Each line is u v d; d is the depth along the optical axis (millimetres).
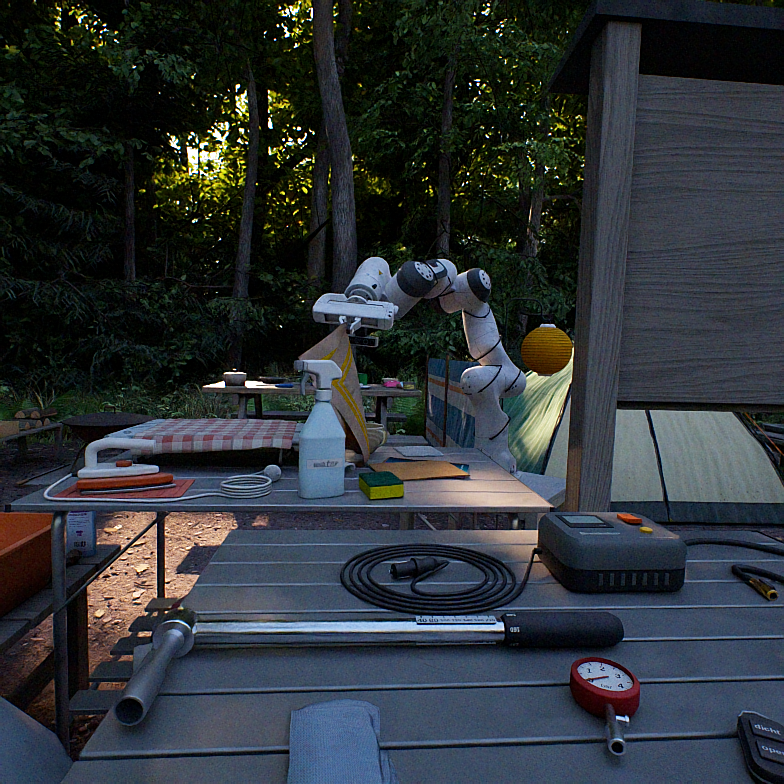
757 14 973
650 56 1058
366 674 480
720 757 392
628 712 425
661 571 656
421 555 766
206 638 497
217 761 374
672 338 1054
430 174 10354
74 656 1405
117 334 7033
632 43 968
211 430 1249
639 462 3150
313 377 1135
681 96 1014
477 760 382
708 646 544
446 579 687
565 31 8026
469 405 3048
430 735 405
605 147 981
